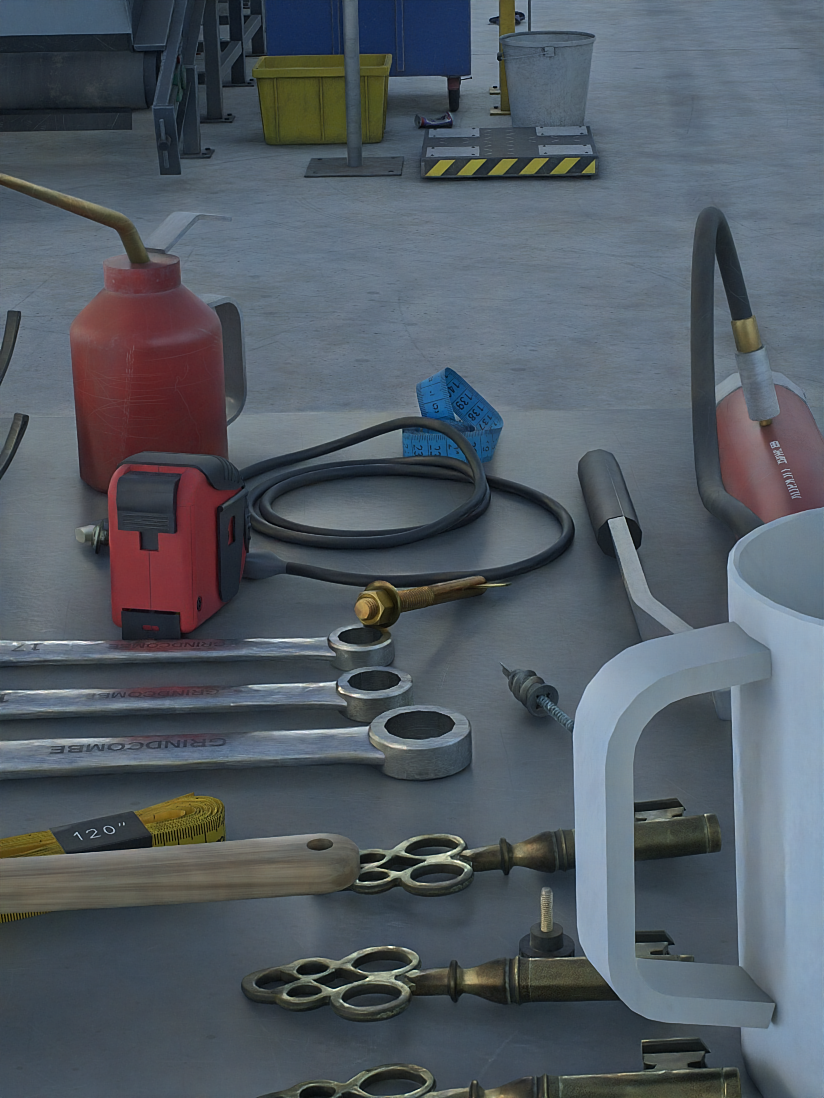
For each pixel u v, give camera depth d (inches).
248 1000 28.66
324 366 184.64
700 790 33.97
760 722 24.48
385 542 44.08
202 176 263.88
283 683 38.12
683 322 195.40
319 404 174.36
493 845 31.56
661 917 30.41
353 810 33.61
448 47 300.06
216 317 47.61
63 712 36.70
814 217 234.80
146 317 46.43
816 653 23.44
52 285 213.76
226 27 393.96
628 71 334.39
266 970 29.02
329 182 258.67
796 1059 25.44
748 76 327.13
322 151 277.54
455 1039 27.71
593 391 176.02
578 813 24.74
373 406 173.52
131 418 46.74
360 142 265.23
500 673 38.31
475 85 324.92
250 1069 27.19
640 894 31.02
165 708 36.69
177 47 262.28
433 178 258.68
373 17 299.05
